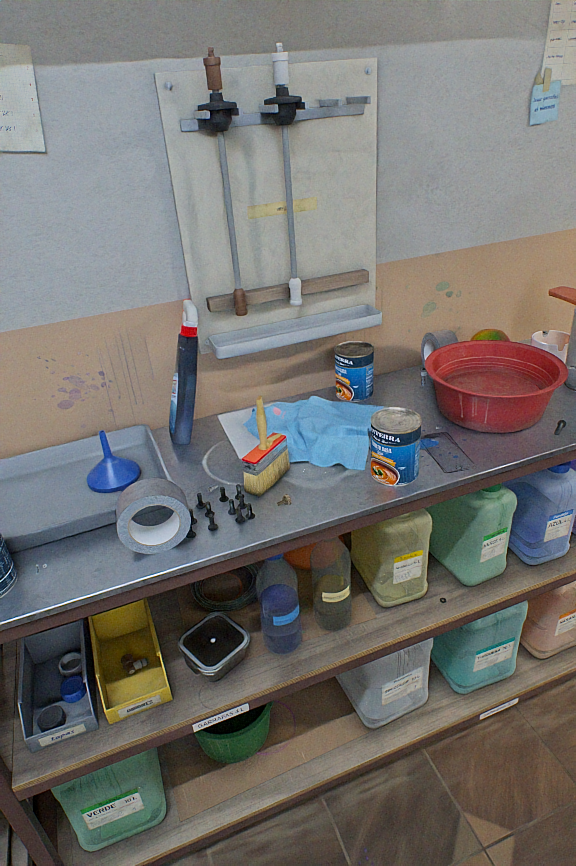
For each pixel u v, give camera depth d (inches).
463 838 51.10
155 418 49.59
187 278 44.60
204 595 51.90
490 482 41.72
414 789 54.92
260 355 50.46
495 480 41.82
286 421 48.49
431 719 56.90
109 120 38.30
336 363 50.41
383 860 50.08
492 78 46.51
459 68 45.16
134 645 47.52
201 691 43.57
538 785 54.43
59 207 39.59
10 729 42.00
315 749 55.11
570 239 56.98
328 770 53.37
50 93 36.48
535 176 52.20
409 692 55.52
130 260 42.87
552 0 45.25
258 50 39.57
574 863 48.89
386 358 55.54
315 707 58.85
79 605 33.19
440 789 54.76
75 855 48.80
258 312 47.86
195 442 47.03
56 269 41.32
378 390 52.66
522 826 51.64
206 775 53.73
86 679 41.31
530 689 59.23
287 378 52.54
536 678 59.92
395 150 46.34
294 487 40.72
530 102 48.67
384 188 47.49
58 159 38.27
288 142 40.76
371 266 49.69
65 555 36.25
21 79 35.47
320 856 50.69
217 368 49.53
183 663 45.85
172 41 37.55
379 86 43.59
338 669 45.53
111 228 41.39
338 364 50.10
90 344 44.66
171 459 45.07
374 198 46.93
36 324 42.55
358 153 44.75
